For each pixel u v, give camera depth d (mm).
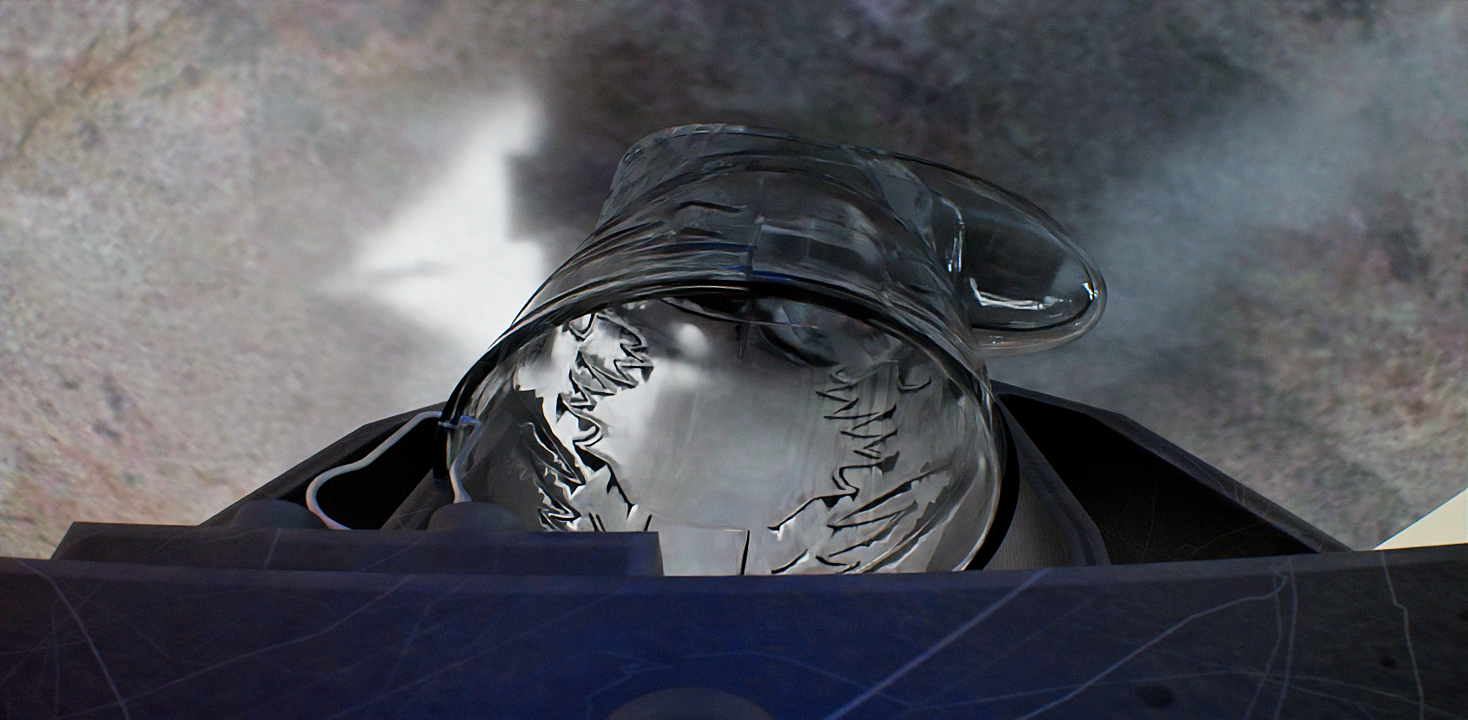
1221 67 129
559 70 136
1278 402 152
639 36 133
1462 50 124
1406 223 137
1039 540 71
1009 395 98
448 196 146
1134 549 92
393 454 94
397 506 97
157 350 161
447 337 157
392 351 158
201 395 165
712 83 136
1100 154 136
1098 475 93
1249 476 158
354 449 90
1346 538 163
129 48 138
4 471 177
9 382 167
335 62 137
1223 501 81
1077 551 64
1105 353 150
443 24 134
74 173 148
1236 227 140
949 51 132
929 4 129
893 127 137
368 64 137
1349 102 129
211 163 146
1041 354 151
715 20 132
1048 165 138
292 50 137
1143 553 92
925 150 138
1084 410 92
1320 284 142
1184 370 151
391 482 95
